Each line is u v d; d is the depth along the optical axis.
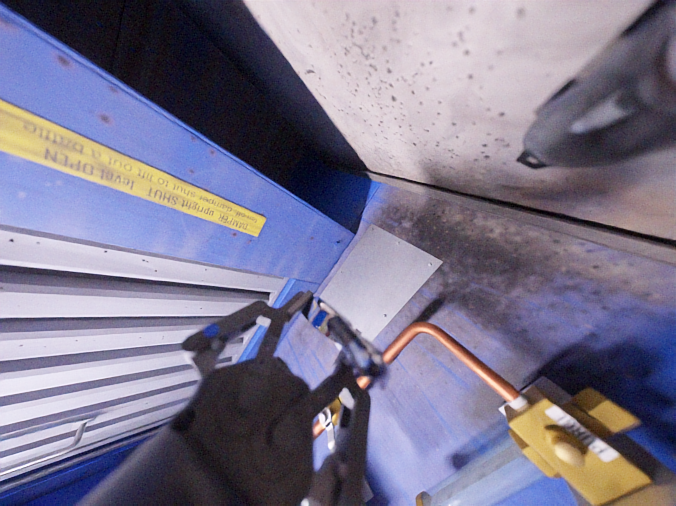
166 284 0.278
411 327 0.219
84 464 0.339
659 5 0.054
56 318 0.226
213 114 0.474
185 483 0.056
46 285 0.184
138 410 0.354
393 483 0.237
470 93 0.128
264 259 0.288
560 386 0.167
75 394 0.266
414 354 0.256
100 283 0.213
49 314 0.194
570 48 0.085
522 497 0.167
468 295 0.229
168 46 0.380
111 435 0.353
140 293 0.235
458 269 0.243
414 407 0.241
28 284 0.176
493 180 0.191
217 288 0.332
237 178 0.203
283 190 0.240
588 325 0.164
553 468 0.127
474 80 0.120
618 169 0.117
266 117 0.538
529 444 0.135
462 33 0.102
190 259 0.244
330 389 0.110
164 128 0.152
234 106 0.487
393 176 0.335
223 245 0.239
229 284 0.298
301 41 0.176
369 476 0.258
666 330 0.140
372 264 0.339
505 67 0.105
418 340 0.257
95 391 0.280
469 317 0.224
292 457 0.086
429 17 0.105
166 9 0.355
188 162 0.173
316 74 0.207
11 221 0.138
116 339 0.249
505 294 0.206
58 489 0.338
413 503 0.219
